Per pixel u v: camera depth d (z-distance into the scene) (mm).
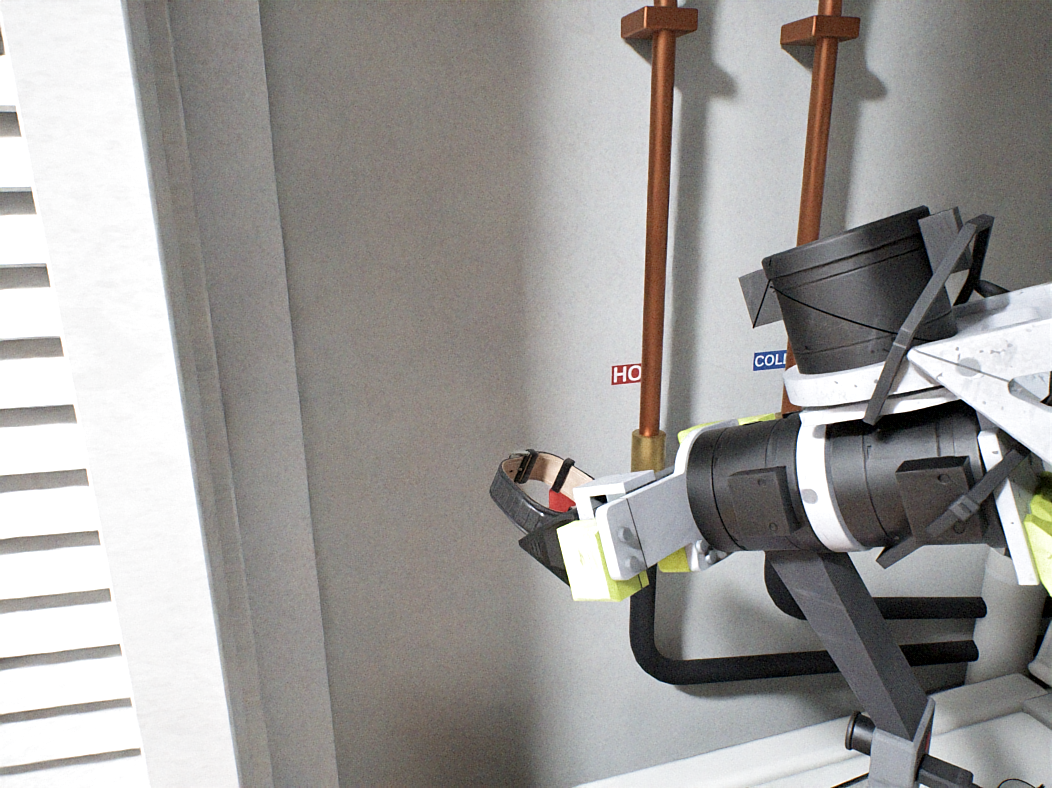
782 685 735
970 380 219
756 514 278
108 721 367
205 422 431
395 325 525
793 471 275
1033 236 674
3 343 316
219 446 438
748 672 661
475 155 509
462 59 490
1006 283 679
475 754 647
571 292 557
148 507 331
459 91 495
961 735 598
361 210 497
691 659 657
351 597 572
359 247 503
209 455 437
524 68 503
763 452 288
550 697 654
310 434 528
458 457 566
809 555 295
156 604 345
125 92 285
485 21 488
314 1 456
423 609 593
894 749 288
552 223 538
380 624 585
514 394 566
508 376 560
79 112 284
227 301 450
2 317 305
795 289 257
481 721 639
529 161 521
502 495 379
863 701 296
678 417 615
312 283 500
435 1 476
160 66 378
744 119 560
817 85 534
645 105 535
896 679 297
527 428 577
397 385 537
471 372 551
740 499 281
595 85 520
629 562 270
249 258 447
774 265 261
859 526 265
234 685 378
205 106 419
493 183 518
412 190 503
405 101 486
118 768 375
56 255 296
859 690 296
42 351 318
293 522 500
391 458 551
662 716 699
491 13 487
